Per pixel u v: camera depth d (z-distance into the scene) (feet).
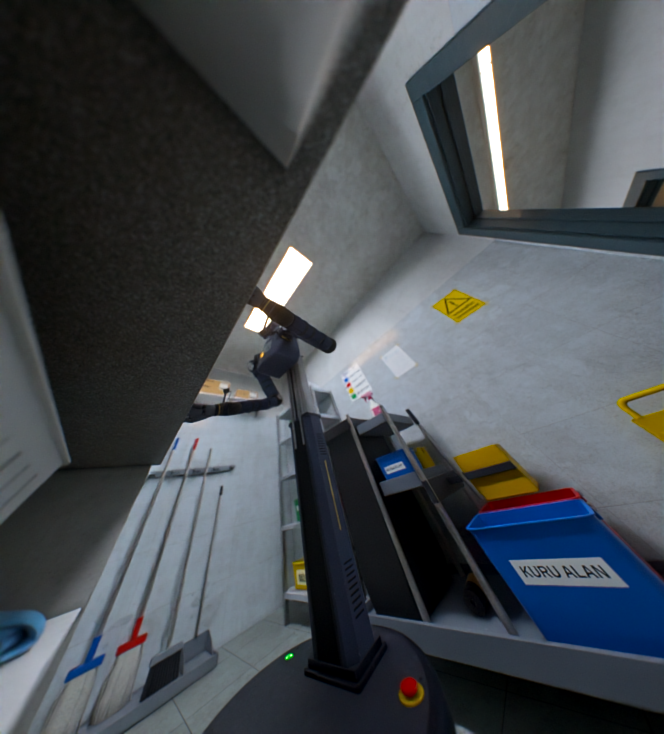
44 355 0.933
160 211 0.639
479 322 3.759
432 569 2.431
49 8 0.378
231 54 0.293
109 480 2.049
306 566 1.628
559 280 3.050
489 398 3.204
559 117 4.576
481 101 4.008
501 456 2.350
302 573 3.896
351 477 3.224
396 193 4.989
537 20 3.443
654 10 3.091
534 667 1.313
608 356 2.417
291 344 3.389
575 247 3.004
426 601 2.091
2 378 0.441
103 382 1.155
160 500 4.476
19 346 0.439
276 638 3.327
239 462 6.206
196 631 3.424
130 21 0.404
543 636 1.474
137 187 0.586
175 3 0.287
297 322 1.989
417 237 6.042
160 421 1.643
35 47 0.402
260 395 8.999
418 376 4.362
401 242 6.045
